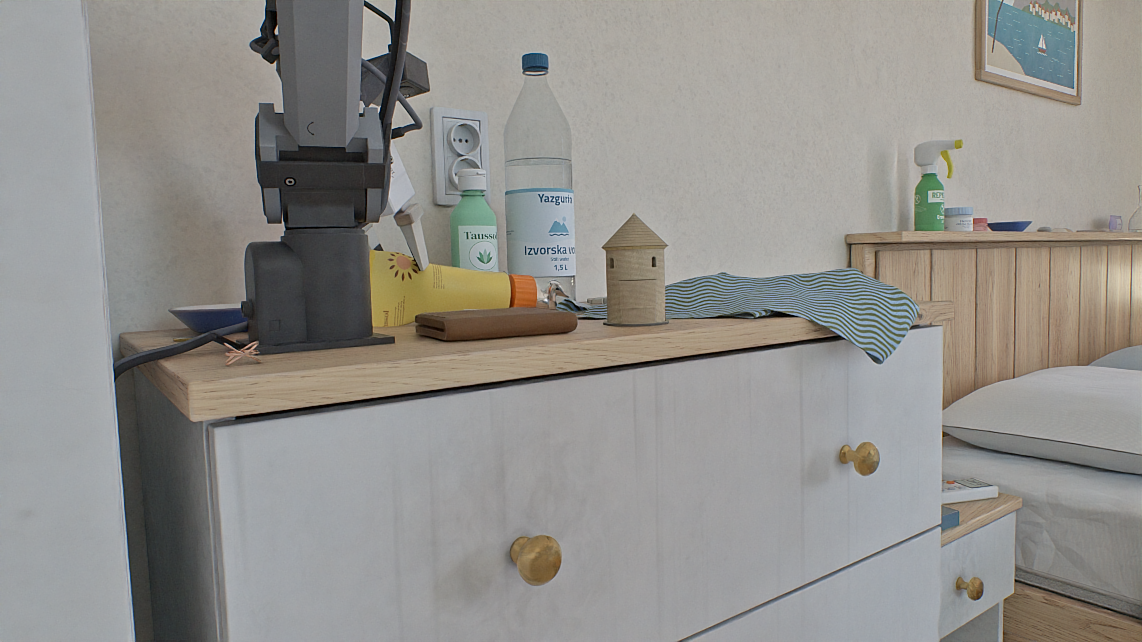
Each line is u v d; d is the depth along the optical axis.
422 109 0.936
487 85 0.989
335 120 0.484
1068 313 2.001
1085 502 1.186
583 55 1.079
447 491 0.485
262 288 0.517
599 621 0.566
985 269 1.712
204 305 0.754
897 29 1.555
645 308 0.641
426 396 0.480
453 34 0.956
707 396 0.625
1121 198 2.345
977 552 1.131
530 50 1.026
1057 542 1.220
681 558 0.615
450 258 0.968
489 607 0.508
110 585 0.241
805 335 0.689
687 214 1.217
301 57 0.438
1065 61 2.029
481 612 0.504
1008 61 1.832
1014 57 1.850
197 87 0.784
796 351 0.693
